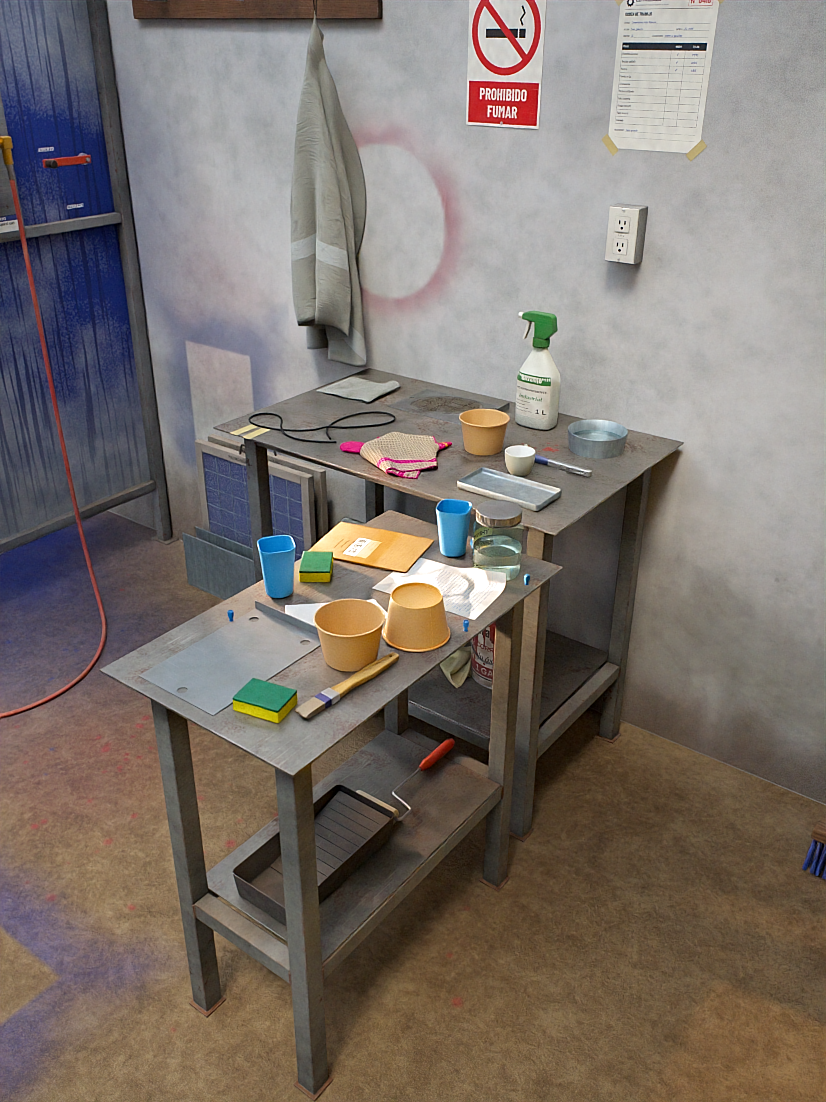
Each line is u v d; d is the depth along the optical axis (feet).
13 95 9.268
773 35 6.271
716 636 8.134
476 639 8.041
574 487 6.872
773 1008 6.435
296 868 5.062
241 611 5.723
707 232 6.965
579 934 6.946
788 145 6.449
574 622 8.980
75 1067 6.071
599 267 7.553
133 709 9.228
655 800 8.147
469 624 5.599
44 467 10.667
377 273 8.865
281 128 8.918
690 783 8.331
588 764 8.541
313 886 5.204
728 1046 6.196
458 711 7.852
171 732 5.351
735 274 6.955
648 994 6.521
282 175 9.113
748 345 7.084
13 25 9.091
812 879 7.402
